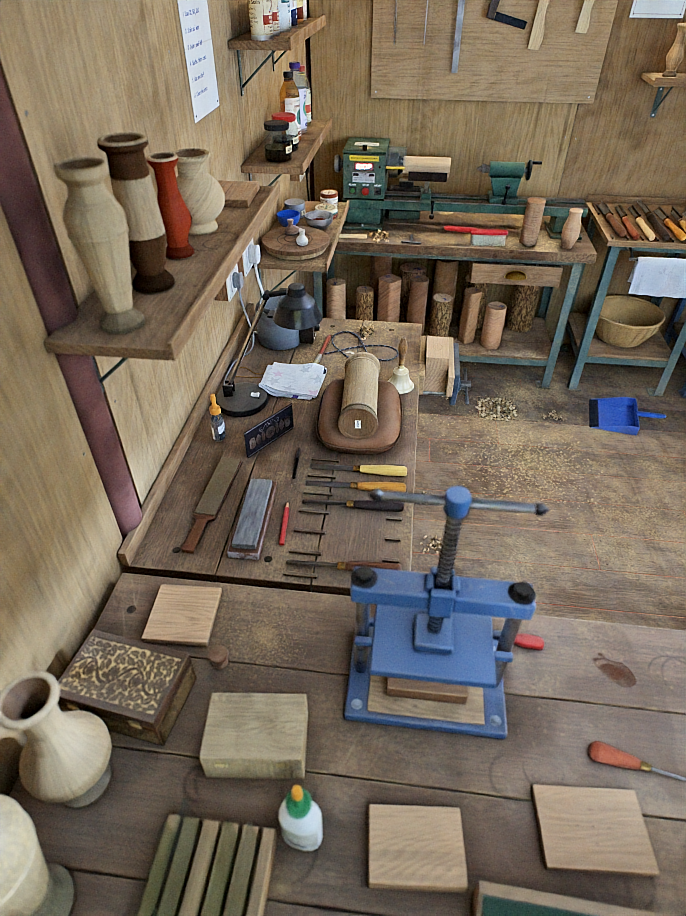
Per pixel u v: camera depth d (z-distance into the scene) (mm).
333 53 2661
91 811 870
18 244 845
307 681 1023
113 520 1191
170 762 922
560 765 919
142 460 1304
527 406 2977
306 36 1810
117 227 835
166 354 900
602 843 827
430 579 843
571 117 2710
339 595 1158
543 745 942
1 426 834
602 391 3077
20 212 825
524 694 1007
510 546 2287
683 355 3347
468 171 2910
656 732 958
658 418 2904
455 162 2891
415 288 2902
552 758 927
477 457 2682
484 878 808
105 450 1114
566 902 739
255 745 873
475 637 929
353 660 1031
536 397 3036
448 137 2824
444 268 3030
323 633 1094
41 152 873
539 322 3275
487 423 2872
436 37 2564
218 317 1747
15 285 839
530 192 2938
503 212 2700
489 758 927
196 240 1222
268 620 1115
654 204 2887
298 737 882
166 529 1314
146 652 976
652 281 2588
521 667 1043
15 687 746
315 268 2025
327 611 1130
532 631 1098
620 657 1058
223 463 1461
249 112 1890
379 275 3096
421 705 966
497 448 2730
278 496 1392
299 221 2341
